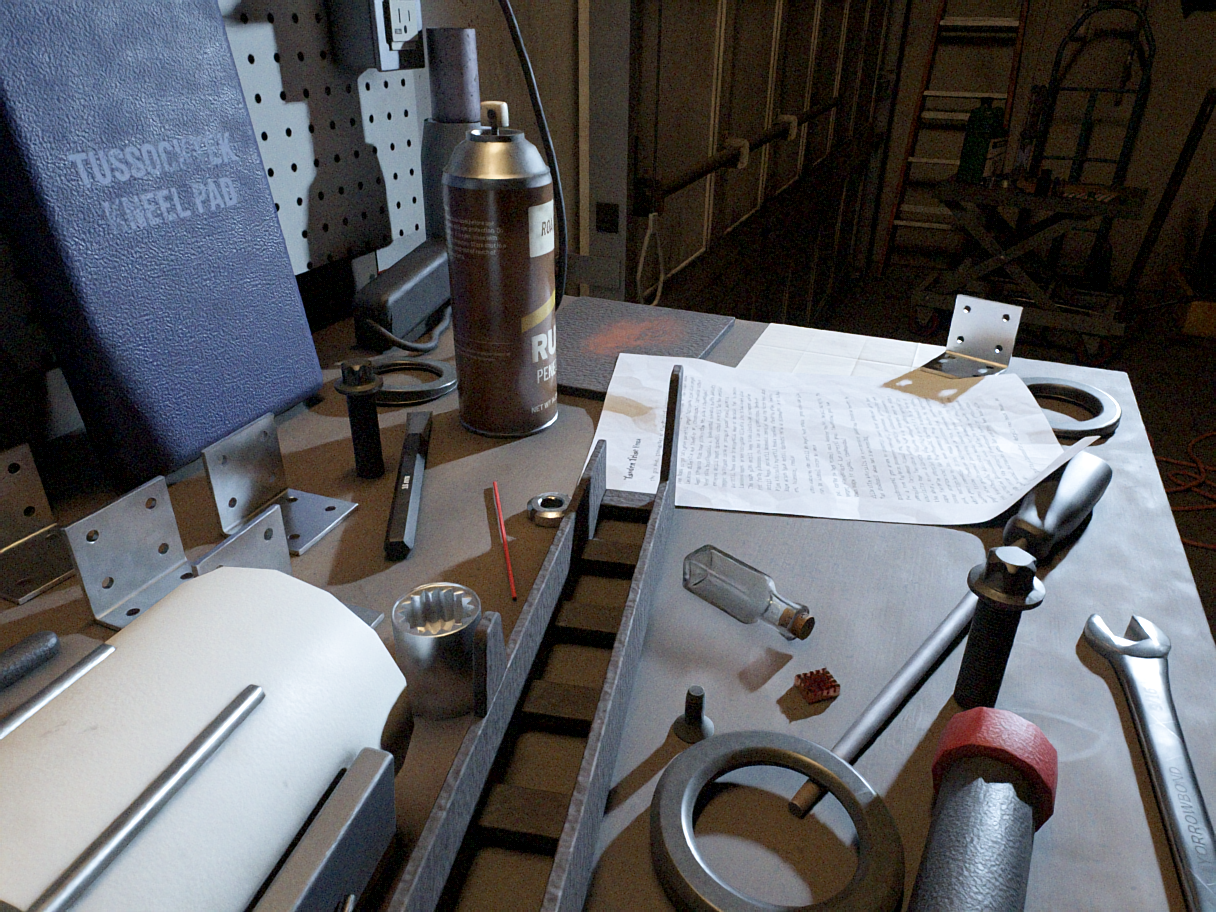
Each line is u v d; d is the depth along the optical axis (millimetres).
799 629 367
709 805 300
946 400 611
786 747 307
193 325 494
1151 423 2823
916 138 4249
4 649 367
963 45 4010
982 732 283
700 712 324
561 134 1117
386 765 232
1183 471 2503
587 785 257
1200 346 3484
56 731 199
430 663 320
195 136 489
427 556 432
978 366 664
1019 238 3530
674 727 330
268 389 548
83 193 431
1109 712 343
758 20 1790
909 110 4209
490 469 515
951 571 427
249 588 252
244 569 263
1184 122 3820
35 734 198
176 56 475
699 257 1696
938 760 289
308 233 686
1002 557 314
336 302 771
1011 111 4049
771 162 2095
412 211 808
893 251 4517
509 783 307
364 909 264
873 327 3645
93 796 185
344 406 592
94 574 376
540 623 346
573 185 1179
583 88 1121
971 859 244
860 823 282
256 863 202
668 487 423
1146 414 2886
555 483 501
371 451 495
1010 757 275
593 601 401
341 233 722
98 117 436
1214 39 3662
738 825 293
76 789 186
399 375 643
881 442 551
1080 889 274
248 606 246
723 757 302
